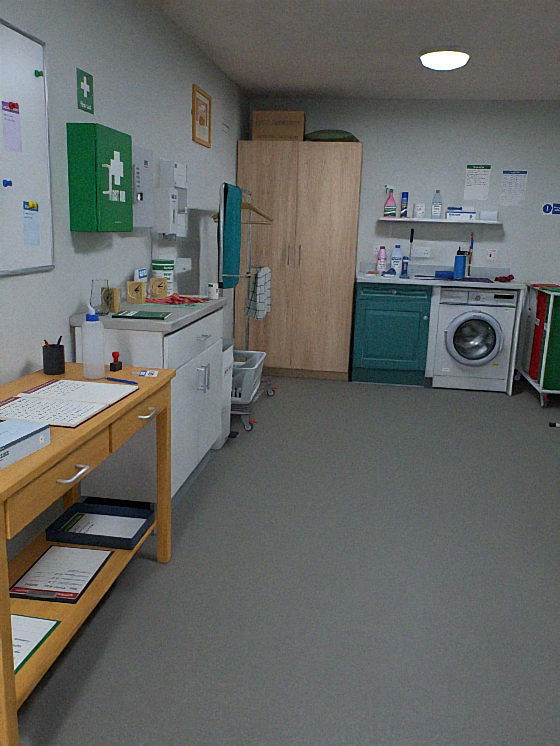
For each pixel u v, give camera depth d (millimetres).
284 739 1666
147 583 2359
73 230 2516
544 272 5585
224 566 2494
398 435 4146
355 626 2147
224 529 2795
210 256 4668
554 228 5498
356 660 1979
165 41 3443
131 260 3169
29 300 2255
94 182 2463
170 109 3594
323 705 1789
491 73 4470
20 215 2141
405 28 3533
